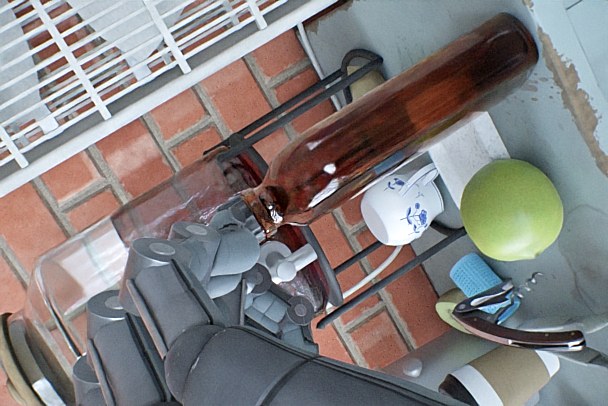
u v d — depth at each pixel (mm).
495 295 590
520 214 464
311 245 601
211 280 238
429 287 923
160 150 817
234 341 142
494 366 658
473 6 458
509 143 519
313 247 598
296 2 666
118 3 574
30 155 626
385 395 132
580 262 524
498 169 483
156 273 176
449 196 686
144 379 171
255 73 839
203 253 200
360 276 896
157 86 619
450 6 484
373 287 660
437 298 928
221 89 827
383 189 674
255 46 617
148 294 172
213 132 831
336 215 883
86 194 804
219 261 211
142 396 165
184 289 169
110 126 593
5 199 780
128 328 191
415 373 751
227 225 365
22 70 612
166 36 591
